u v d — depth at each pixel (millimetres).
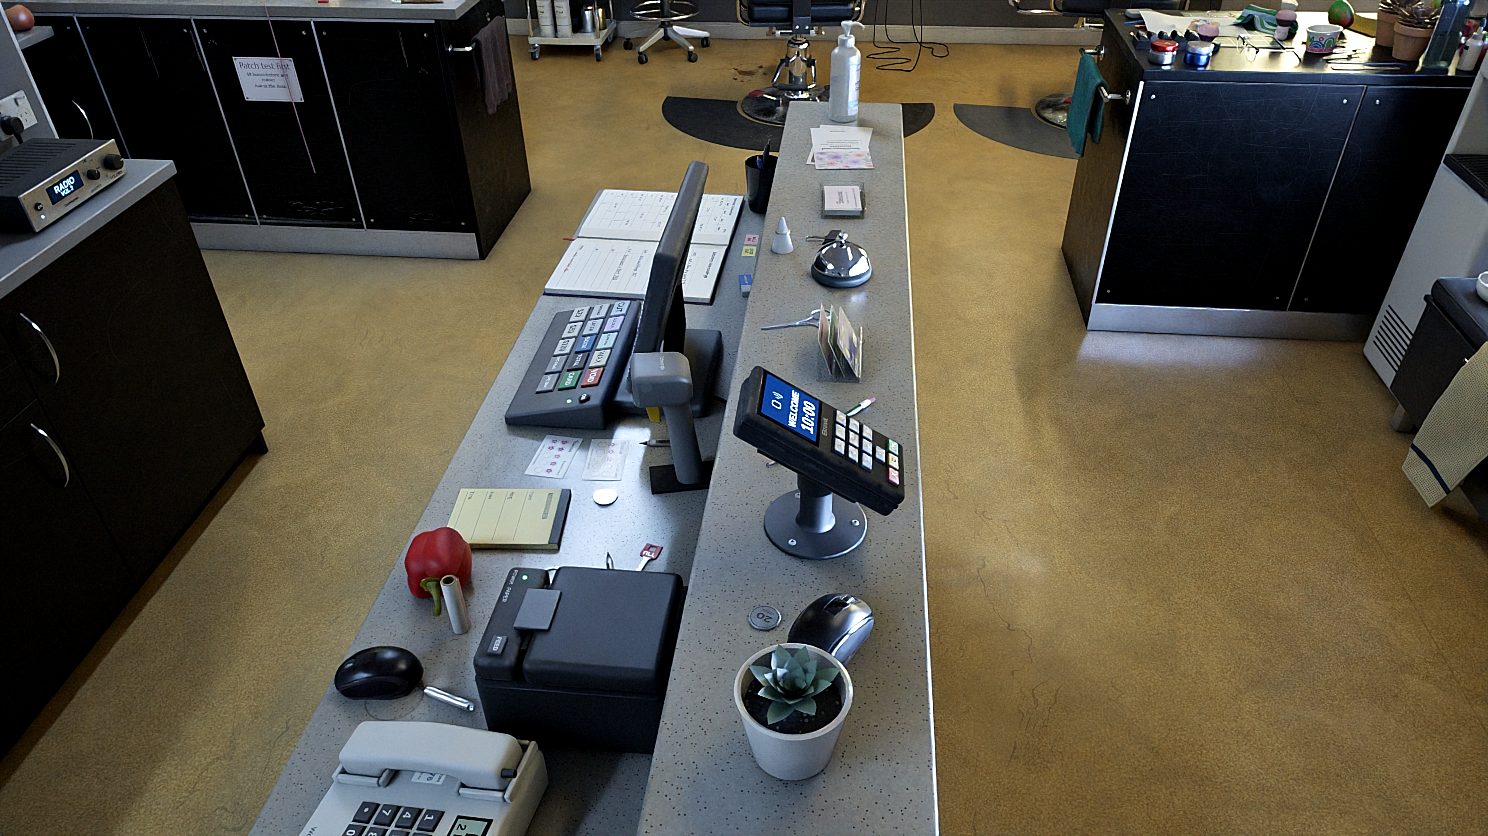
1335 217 2972
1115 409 2932
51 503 2024
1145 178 2963
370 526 2565
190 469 2453
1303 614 2291
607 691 971
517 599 1029
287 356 3213
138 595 2381
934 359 3156
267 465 2769
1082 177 3459
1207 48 2773
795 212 1592
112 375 2175
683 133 4731
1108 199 3093
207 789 1962
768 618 906
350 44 3291
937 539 2502
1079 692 2124
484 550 1269
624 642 976
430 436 2866
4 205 1971
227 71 3391
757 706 763
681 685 850
